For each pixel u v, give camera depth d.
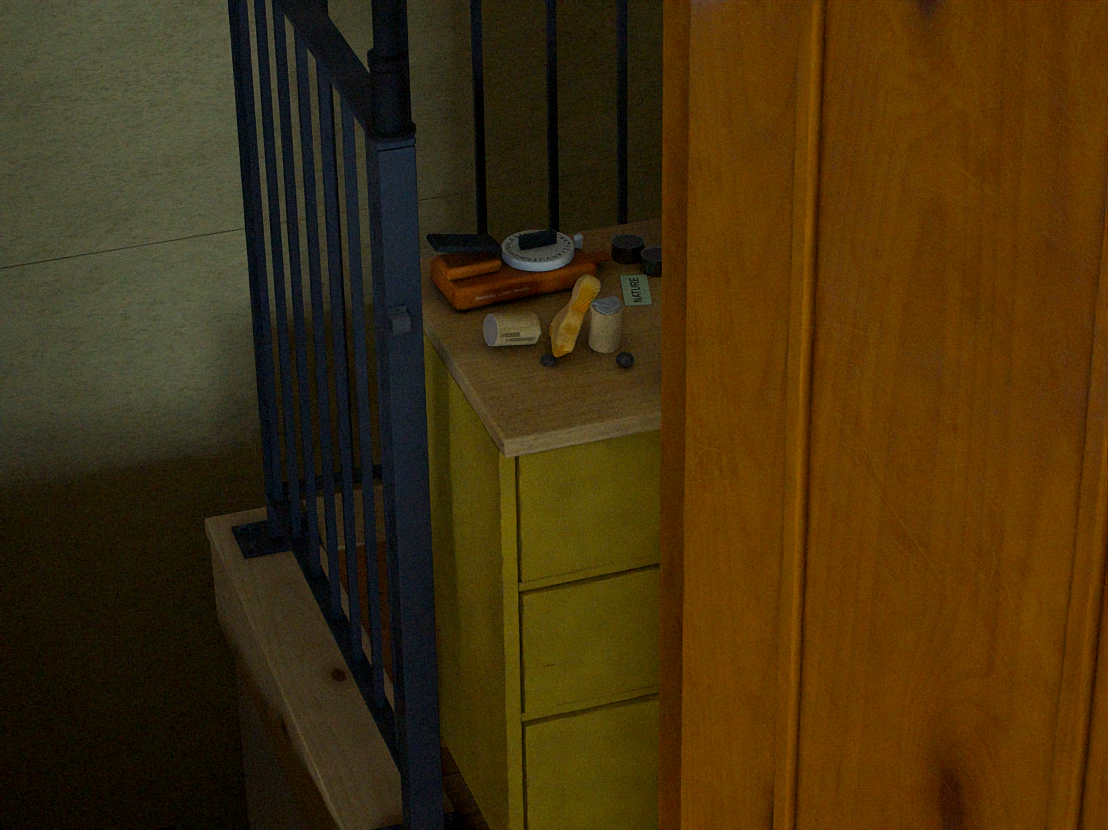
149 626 5.140
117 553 5.045
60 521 4.976
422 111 4.822
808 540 1.232
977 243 1.033
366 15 4.703
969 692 1.114
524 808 3.210
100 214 4.721
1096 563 0.990
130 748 5.256
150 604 5.118
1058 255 0.979
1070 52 0.944
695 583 1.371
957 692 1.124
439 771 3.341
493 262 3.172
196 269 4.825
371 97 2.915
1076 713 1.024
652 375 3.039
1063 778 1.044
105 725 5.213
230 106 4.703
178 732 5.273
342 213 4.864
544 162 4.945
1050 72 0.959
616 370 3.049
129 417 4.921
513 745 3.150
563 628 3.091
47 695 5.141
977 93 1.010
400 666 3.266
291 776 3.751
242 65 3.596
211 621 5.178
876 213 1.105
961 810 1.143
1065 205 0.968
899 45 1.058
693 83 1.249
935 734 1.151
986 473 1.063
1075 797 1.041
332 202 3.271
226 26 4.633
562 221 5.012
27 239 4.700
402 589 3.199
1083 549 0.994
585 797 3.217
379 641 3.465
